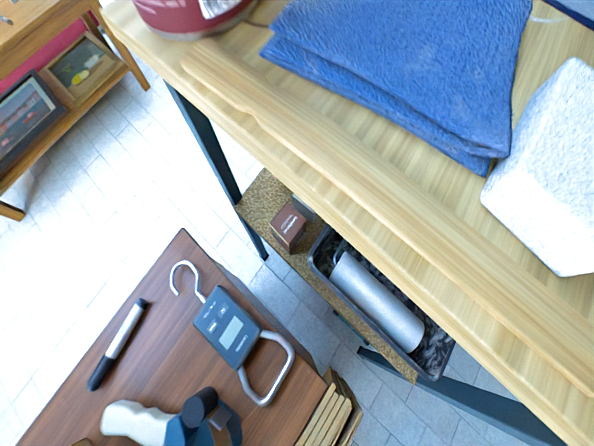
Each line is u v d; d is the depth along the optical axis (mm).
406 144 130
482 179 125
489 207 116
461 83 131
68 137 1047
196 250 383
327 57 136
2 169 822
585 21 166
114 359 326
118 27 163
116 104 1101
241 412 317
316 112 130
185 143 1029
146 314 353
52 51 1114
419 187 117
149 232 910
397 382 762
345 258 381
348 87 132
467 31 145
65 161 1008
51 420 309
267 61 149
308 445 296
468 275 104
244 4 153
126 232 910
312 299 841
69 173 990
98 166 999
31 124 874
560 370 95
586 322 98
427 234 110
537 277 109
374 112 137
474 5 152
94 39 1026
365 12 149
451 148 123
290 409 319
